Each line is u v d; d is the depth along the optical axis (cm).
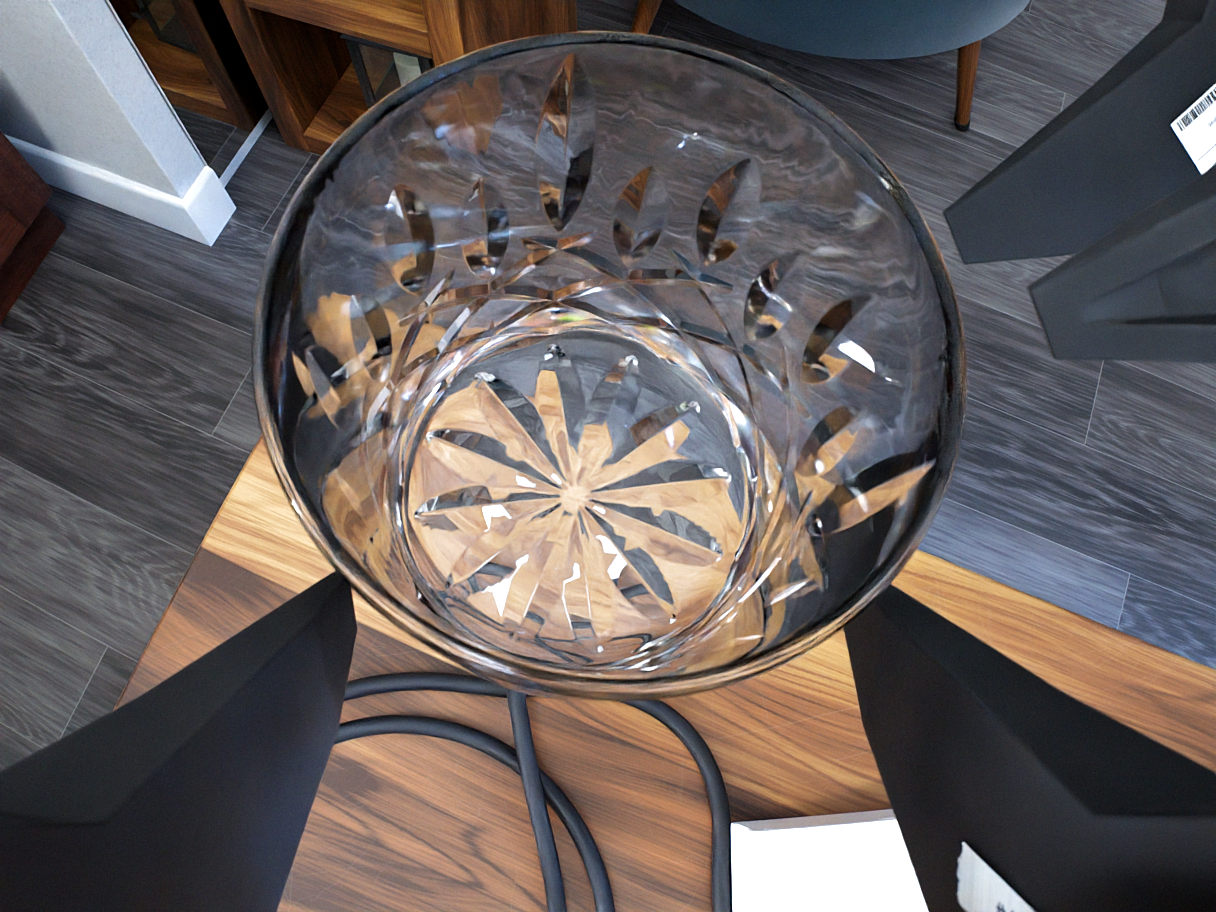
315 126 132.3
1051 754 7.8
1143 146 14.7
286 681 10.1
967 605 37.5
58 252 130.5
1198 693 36.2
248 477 39.3
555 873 33.4
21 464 119.2
